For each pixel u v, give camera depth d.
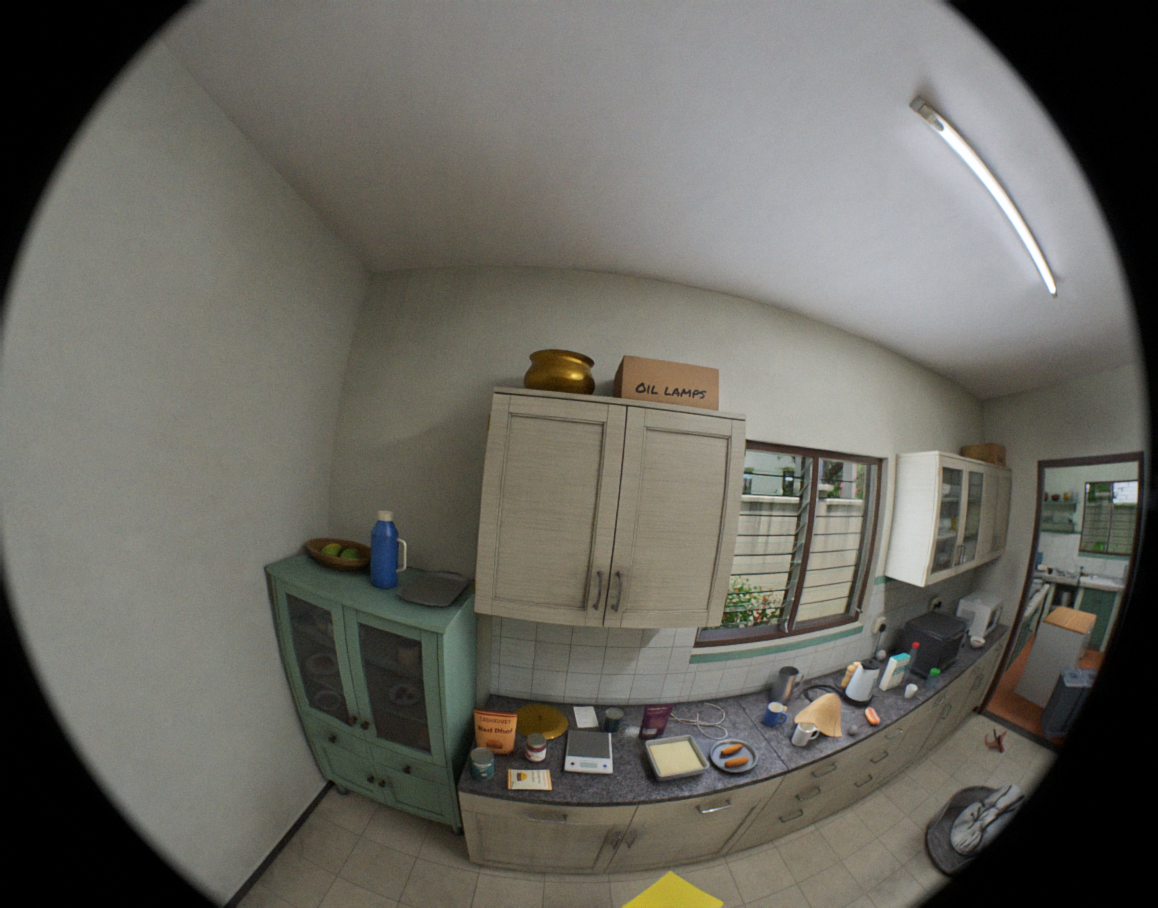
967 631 0.713
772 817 0.574
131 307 0.240
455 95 0.476
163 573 0.376
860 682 0.867
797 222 0.762
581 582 0.933
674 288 1.338
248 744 0.447
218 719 0.378
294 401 0.997
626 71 0.405
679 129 0.555
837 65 0.192
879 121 0.266
